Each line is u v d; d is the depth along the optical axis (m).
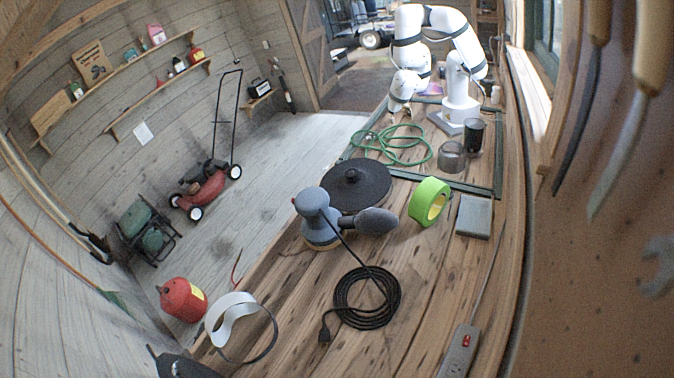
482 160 0.703
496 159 0.679
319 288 0.560
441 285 0.483
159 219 2.110
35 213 0.772
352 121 2.858
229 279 1.710
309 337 0.478
